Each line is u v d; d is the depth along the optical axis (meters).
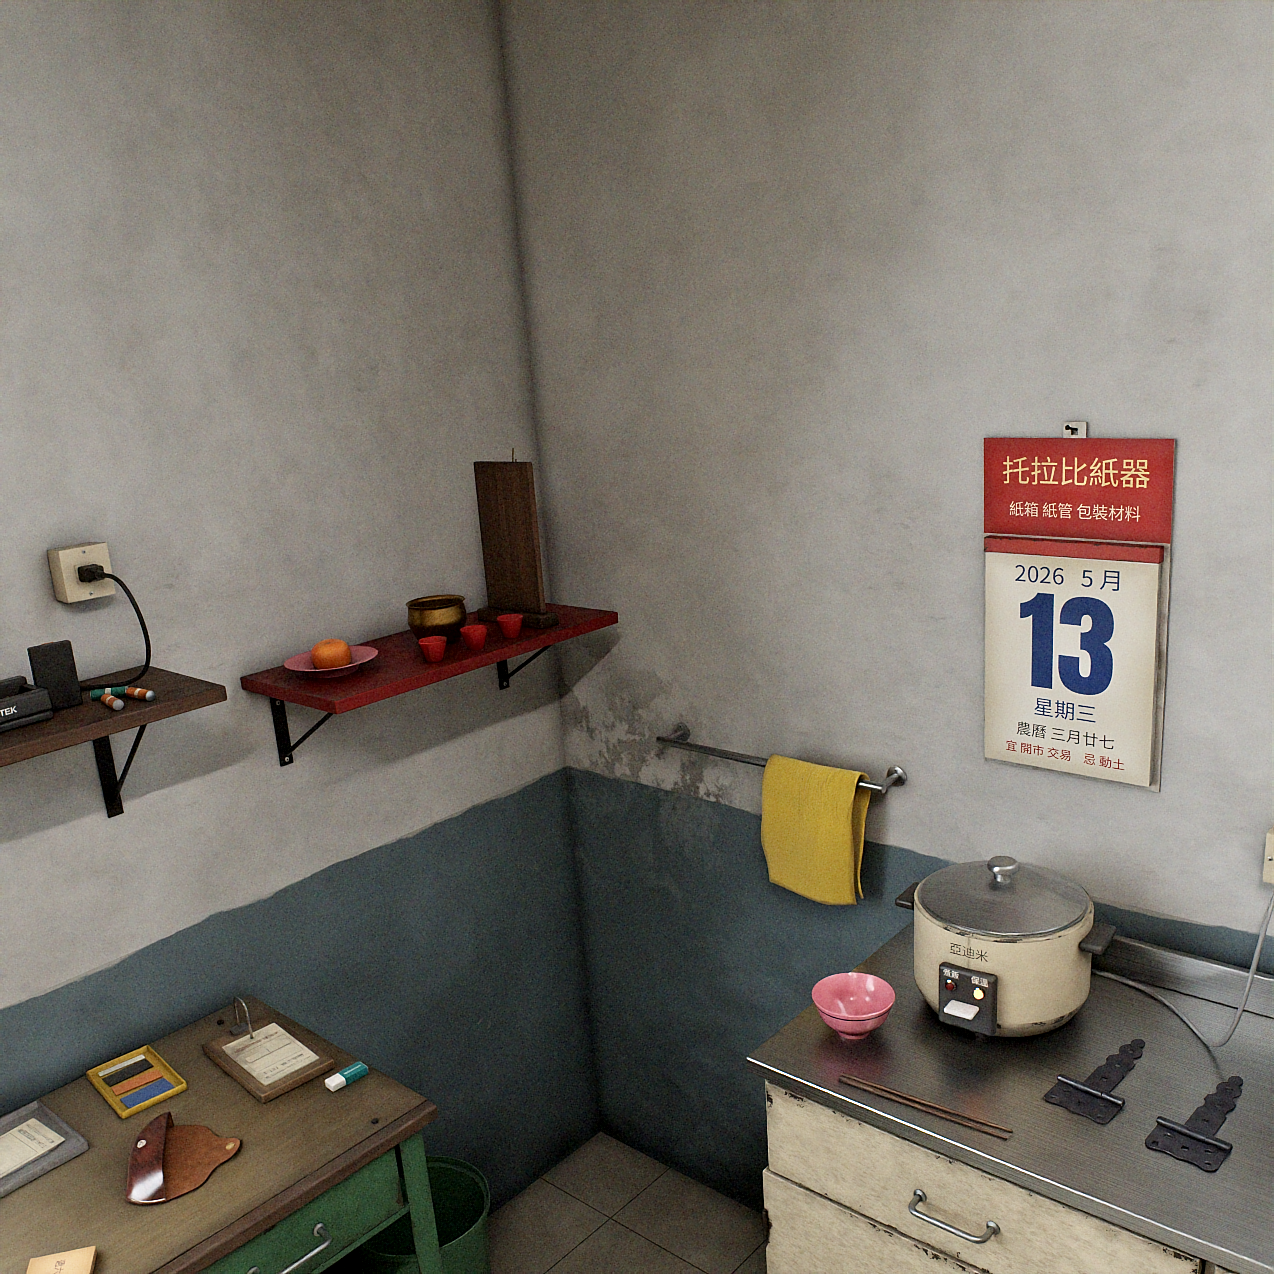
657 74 1.915
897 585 1.850
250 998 1.943
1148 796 1.657
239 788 1.903
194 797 1.843
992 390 1.669
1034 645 1.698
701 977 2.364
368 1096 1.659
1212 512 1.509
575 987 2.591
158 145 1.671
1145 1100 1.431
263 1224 1.430
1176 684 1.593
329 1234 1.500
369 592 2.052
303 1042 1.776
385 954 2.174
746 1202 2.439
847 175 1.736
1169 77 1.414
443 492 2.150
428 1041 2.280
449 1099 2.340
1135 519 1.572
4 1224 1.432
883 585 1.867
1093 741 1.673
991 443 1.682
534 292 2.218
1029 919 1.532
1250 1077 1.454
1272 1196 1.250
